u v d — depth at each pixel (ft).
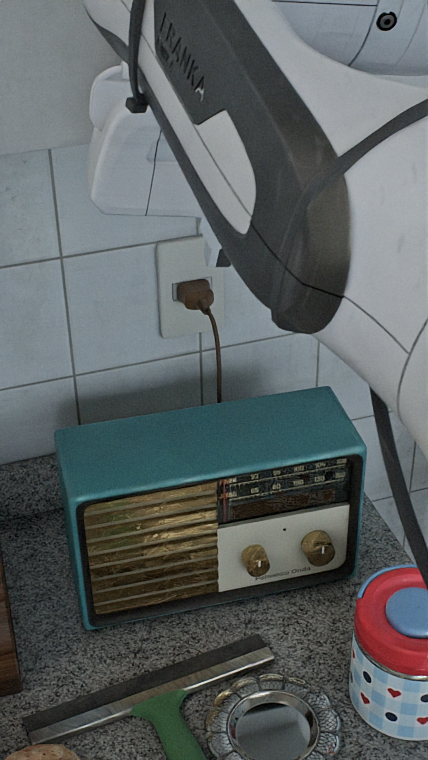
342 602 3.702
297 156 0.926
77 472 3.336
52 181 3.467
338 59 1.414
